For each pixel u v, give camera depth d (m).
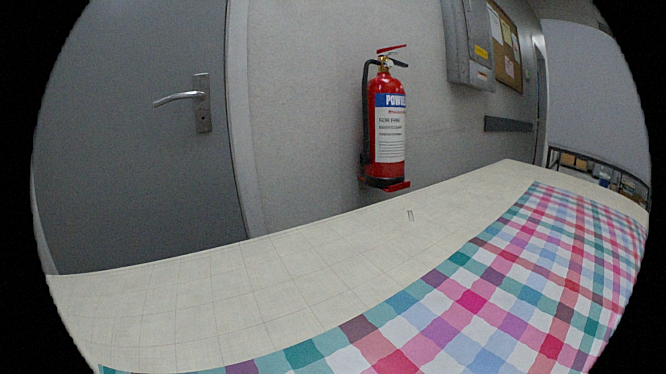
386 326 0.193
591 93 0.695
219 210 0.546
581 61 0.675
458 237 0.341
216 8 0.385
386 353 0.161
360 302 0.230
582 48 0.609
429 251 0.313
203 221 0.528
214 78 0.451
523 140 1.663
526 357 0.110
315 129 0.626
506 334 0.146
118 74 0.301
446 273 0.260
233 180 0.547
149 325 0.154
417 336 0.175
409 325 0.190
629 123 0.374
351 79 0.637
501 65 1.103
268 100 0.536
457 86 0.906
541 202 0.429
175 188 0.469
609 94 0.523
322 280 0.268
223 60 0.447
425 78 0.788
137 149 0.389
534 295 0.180
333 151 0.674
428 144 0.888
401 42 0.687
